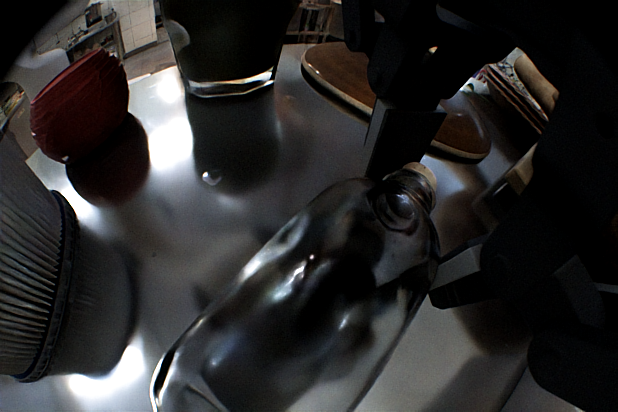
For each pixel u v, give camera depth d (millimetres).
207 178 83
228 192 82
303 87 115
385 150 65
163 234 73
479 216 107
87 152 71
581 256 90
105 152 78
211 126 92
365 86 107
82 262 62
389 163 73
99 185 73
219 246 76
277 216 83
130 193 75
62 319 54
